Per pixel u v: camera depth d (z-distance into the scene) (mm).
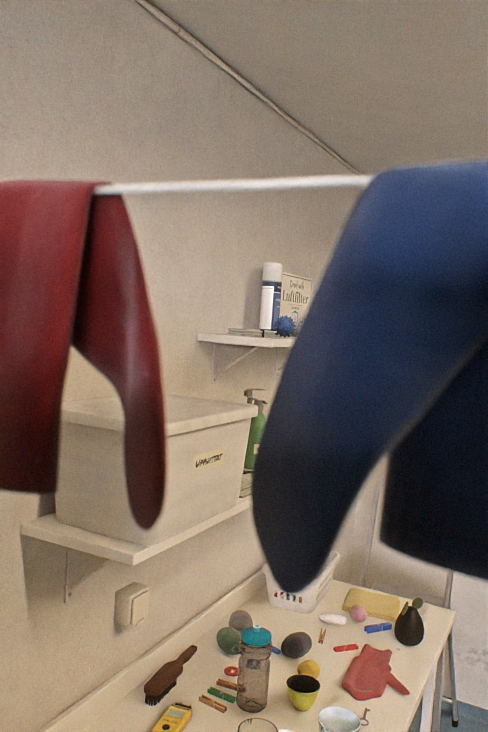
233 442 1308
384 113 1945
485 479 248
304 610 1941
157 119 1431
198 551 1777
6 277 331
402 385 228
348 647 1742
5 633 1166
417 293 239
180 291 1577
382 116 1973
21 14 1072
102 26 1247
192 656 1659
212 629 1811
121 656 1496
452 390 252
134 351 315
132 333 316
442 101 1813
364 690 1540
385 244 242
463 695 2935
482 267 226
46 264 319
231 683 1528
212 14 1390
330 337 243
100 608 1409
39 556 1226
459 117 1936
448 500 254
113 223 326
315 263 2363
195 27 1457
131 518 1102
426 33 1411
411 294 239
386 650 1729
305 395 247
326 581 2053
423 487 260
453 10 1303
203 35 1495
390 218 243
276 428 270
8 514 1147
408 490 264
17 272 328
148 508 300
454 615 2015
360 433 225
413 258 240
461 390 250
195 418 1139
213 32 1476
